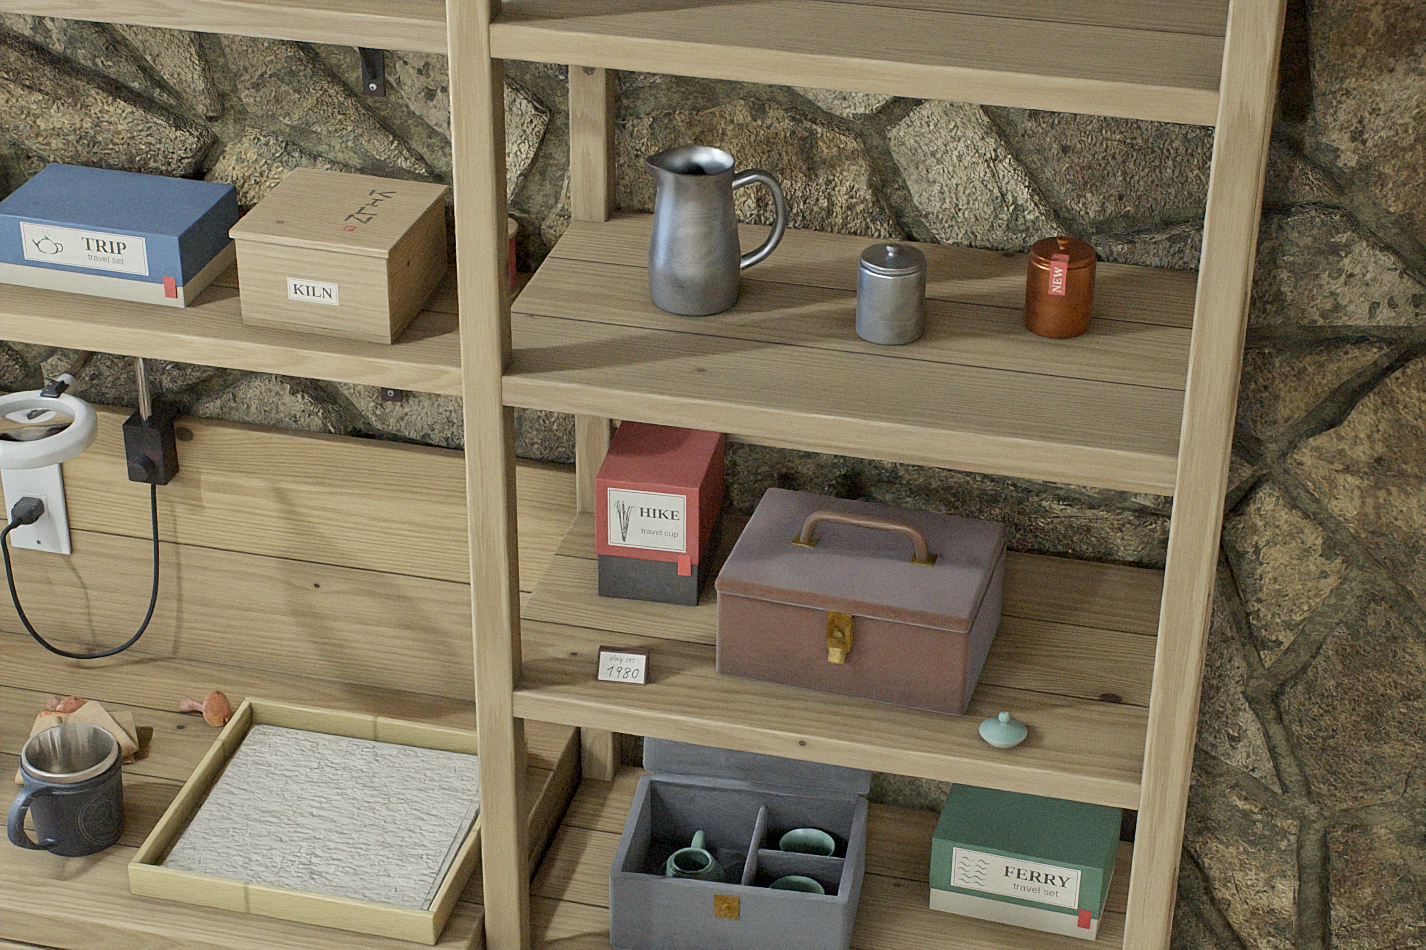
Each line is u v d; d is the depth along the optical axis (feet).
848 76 6.611
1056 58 6.591
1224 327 6.688
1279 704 8.682
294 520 9.141
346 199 8.193
